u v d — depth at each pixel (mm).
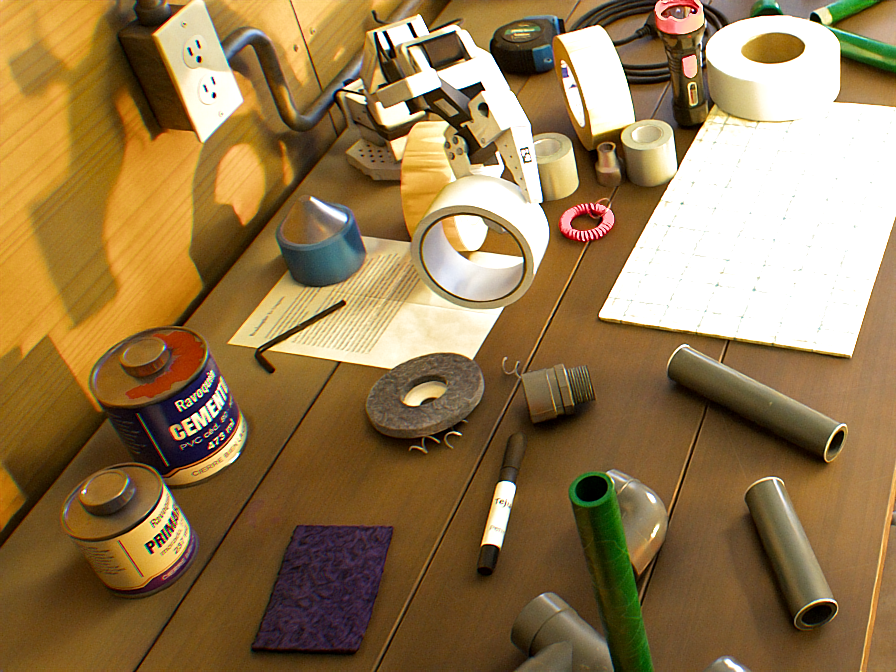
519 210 994
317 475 1015
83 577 944
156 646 896
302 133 1340
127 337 997
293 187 1333
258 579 939
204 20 1090
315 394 1086
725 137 1364
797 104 1373
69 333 1032
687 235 1235
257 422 1062
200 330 1152
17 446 989
